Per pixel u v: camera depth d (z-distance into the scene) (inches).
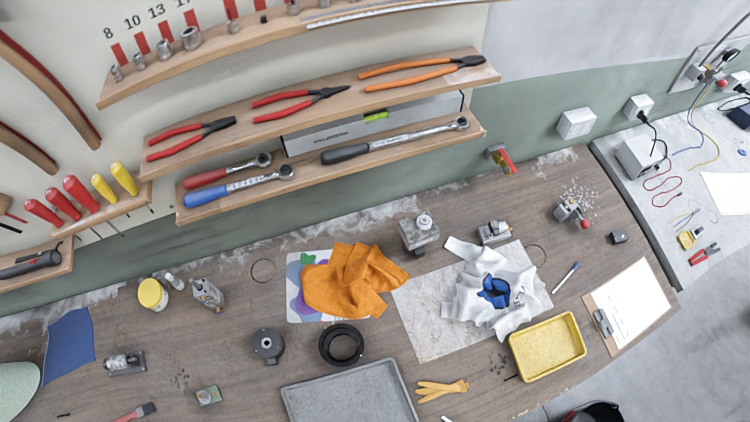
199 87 22.69
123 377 32.99
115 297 38.70
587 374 33.83
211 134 23.37
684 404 57.66
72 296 38.32
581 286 39.61
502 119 40.01
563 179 47.77
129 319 37.26
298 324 38.20
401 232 39.74
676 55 39.79
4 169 19.56
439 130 30.75
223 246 42.02
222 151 22.81
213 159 28.75
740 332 65.04
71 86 17.26
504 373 34.88
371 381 34.81
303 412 32.87
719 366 61.28
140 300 36.46
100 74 17.77
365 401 33.66
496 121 39.96
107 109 20.12
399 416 32.76
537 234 43.48
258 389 34.13
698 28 36.03
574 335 36.27
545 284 40.03
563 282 39.73
